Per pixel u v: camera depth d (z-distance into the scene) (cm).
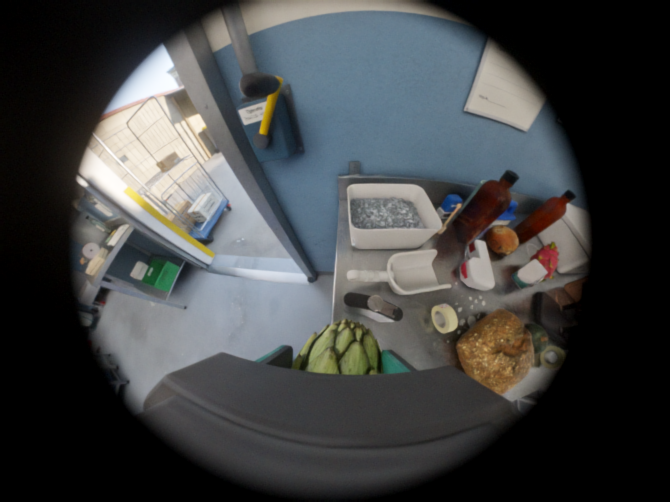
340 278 31.5
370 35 12.5
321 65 17.5
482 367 13.7
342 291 29.9
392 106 22.8
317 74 18.9
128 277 107.2
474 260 25.5
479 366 14.1
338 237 37.8
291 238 65.5
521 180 27.3
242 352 90.0
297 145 32.1
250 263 135.6
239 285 123.1
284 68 17.8
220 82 17.5
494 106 15.7
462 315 23.2
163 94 184.6
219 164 330.8
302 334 96.6
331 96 22.5
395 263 29.8
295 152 33.8
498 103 14.9
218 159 364.8
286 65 17.3
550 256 17.7
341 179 38.9
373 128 27.6
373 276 24.6
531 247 27.6
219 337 96.5
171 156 97.2
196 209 141.5
